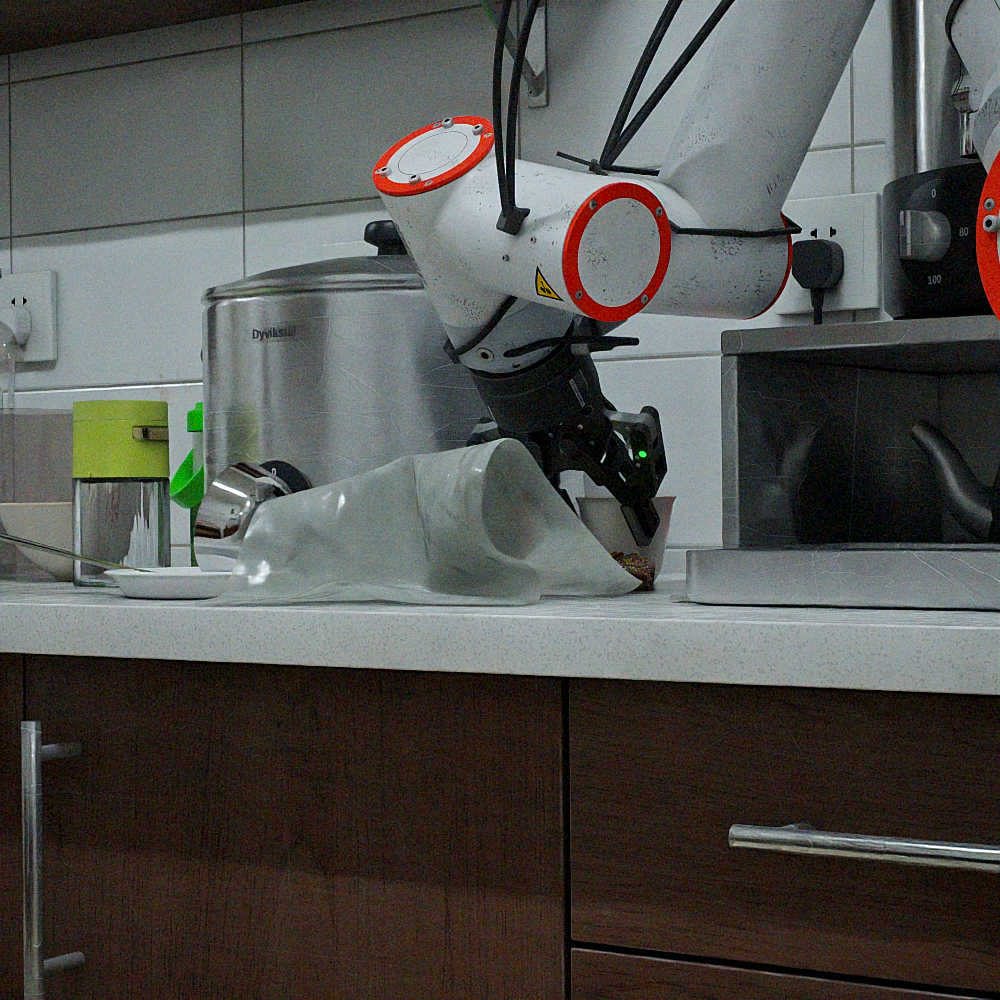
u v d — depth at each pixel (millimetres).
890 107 1388
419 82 1901
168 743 1321
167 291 2069
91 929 1358
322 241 1963
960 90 1251
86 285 2128
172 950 1320
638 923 1137
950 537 1594
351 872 1243
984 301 1309
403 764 1221
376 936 1233
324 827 1254
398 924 1224
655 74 1769
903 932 1054
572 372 1413
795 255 1666
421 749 1214
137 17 2025
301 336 1544
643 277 1280
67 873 1369
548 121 1827
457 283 1359
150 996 1331
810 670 1036
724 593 1200
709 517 1744
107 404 1559
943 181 1324
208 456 1623
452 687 1202
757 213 1317
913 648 1006
